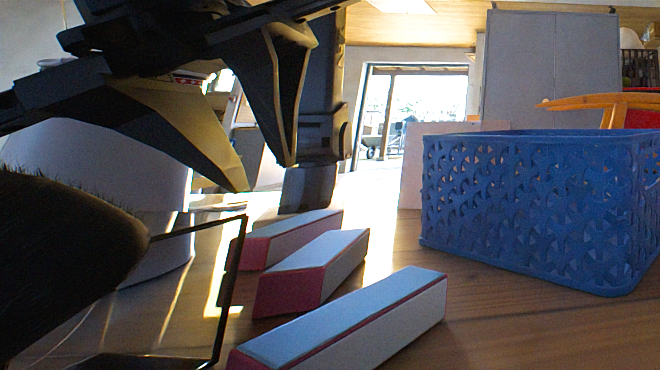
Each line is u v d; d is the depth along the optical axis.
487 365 0.161
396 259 0.290
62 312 0.059
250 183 3.978
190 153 0.152
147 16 0.144
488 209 0.290
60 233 0.060
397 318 0.171
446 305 0.216
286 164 0.169
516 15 1.726
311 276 0.213
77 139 0.234
